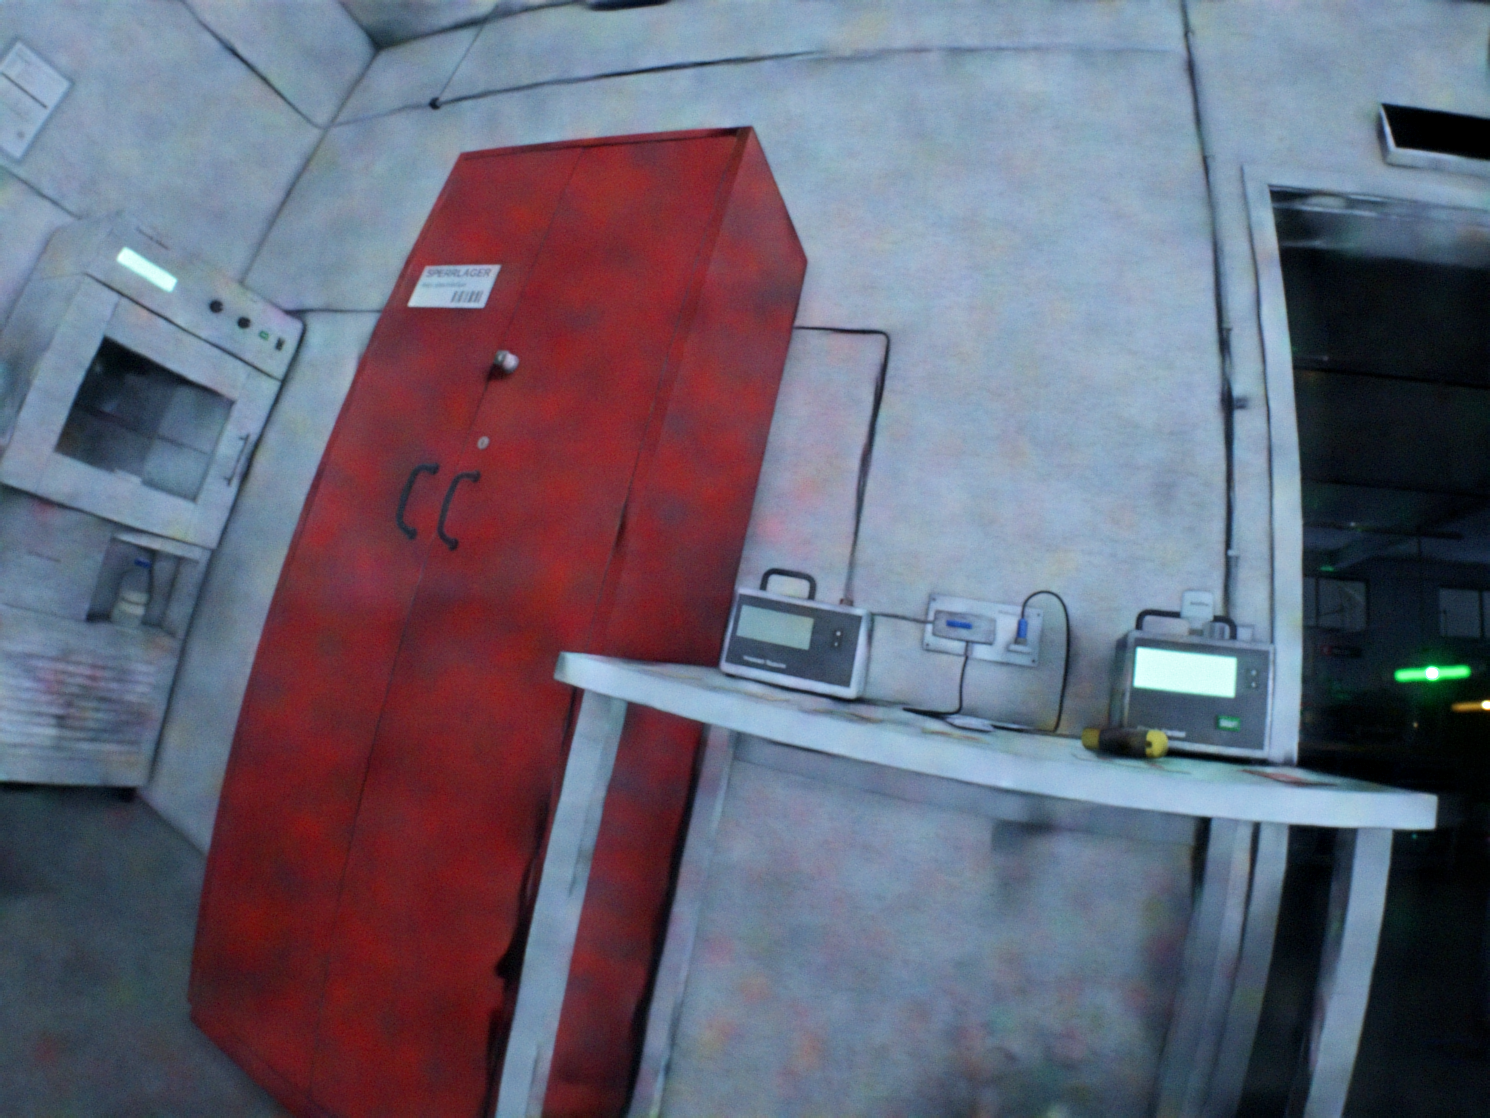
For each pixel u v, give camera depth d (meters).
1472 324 4.076
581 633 0.843
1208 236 1.292
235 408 1.680
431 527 0.968
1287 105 1.365
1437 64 1.305
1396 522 8.324
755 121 1.735
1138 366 1.227
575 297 1.071
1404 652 9.422
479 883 0.741
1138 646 0.822
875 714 0.777
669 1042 0.905
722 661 0.948
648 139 1.181
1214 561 1.062
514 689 0.835
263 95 2.111
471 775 0.801
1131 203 1.365
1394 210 1.232
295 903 0.778
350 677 0.903
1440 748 3.207
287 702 0.914
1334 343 4.825
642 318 1.018
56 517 1.208
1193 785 0.514
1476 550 8.769
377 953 0.726
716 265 1.050
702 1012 0.966
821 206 1.562
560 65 2.092
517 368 1.045
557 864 0.652
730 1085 0.903
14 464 1.094
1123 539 1.117
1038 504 1.178
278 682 0.933
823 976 0.954
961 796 0.989
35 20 1.274
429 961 0.710
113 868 1.031
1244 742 0.731
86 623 1.273
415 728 0.846
